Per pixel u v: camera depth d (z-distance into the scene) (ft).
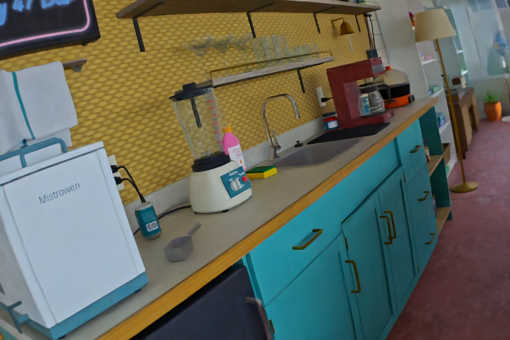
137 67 4.818
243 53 6.408
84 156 2.514
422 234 7.123
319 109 8.090
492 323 5.310
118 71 4.602
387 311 5.697
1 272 2.429
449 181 12.170
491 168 12.070
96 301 2.482
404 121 6.675
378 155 5.871
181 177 5.230
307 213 4.138
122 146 4.585
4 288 2.528
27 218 2.176
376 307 5.387
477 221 8.896
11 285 2.368
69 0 3.923
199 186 4.270
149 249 3.653
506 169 11.517
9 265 2.238
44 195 2.275
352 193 5.095
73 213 2.418
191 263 3.069
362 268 5.097
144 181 4.784
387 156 6.155
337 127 7.615
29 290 2.142
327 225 4.429
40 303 2.169
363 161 5.125
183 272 2.934
